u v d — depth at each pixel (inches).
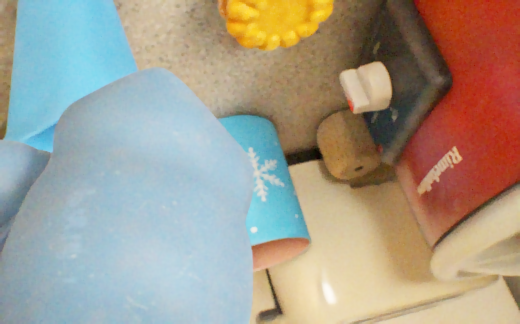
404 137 12.43
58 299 2.16
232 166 3.28
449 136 10.83
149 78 3.14
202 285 2.49
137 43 12.57
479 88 9.89
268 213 15.35
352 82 12.58
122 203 2.45
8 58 11.92
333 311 18.38
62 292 2.18
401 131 12.33
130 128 2.88
